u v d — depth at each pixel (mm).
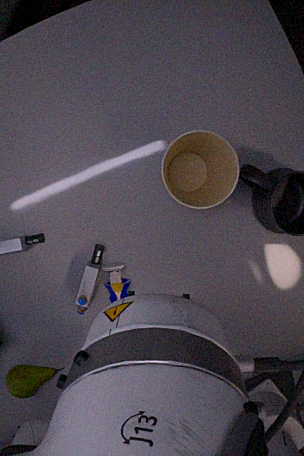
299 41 1211
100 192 474
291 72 449
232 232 486
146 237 485
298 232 415
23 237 462
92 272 455
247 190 477
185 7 431
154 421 69
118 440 64
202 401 80
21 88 447
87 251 487
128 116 458
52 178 470
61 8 620
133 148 465
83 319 504
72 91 450
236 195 478
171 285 497
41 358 515
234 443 59
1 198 472
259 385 497
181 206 479
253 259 493
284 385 503
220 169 402
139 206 478
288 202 473
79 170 469
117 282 478
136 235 484
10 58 439
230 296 502
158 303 154
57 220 479
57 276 492
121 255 489
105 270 468
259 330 512
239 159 470
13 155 463
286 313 509
